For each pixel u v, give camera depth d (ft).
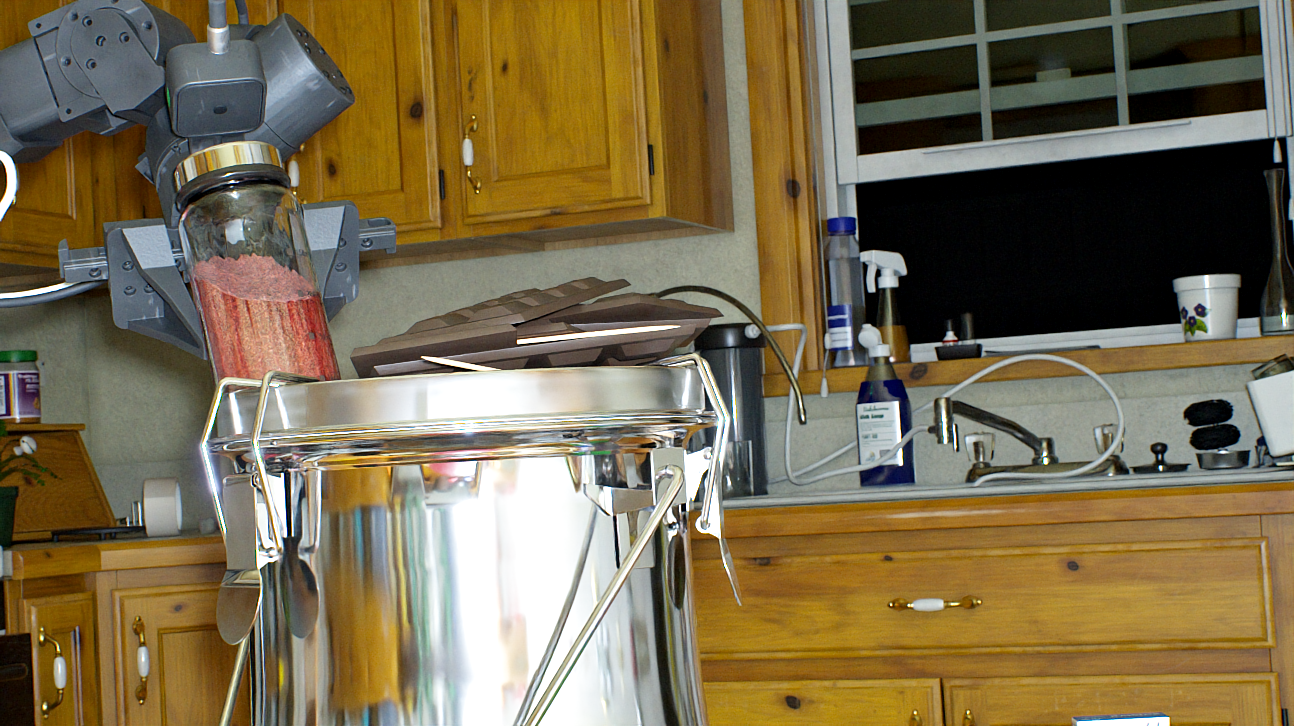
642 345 2.920
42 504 12.017
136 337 13.756
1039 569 9.424
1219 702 9.118
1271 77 11.032
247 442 2.781
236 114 3.681
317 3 12.071
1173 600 9.201
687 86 11.693
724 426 3.044
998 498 9.508
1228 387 11.149
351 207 3.705
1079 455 11.374
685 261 12.323
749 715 9.922
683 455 2.793
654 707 2.802
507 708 2.697
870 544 9.789
